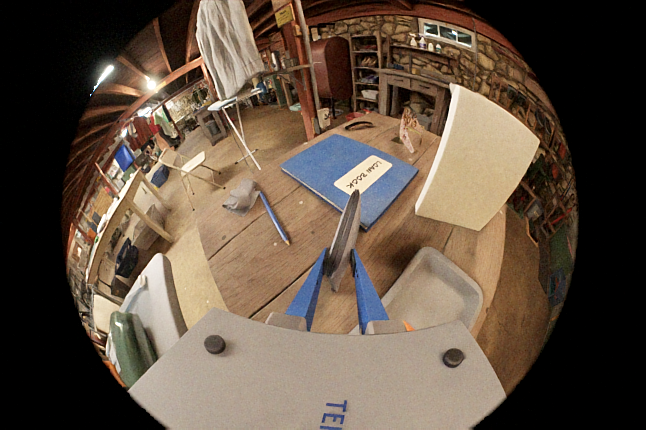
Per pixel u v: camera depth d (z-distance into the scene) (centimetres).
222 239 27.0
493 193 13.4
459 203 18.1
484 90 67.1
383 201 24.8
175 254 119.5
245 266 23.2
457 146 12.4
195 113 192.1
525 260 55.5
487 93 66.1
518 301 41.5
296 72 68.7
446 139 12.8
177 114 431.5
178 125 467.6
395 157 31.2
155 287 23.7
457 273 15.2
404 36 89.0
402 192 27.2
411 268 17.2
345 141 37.1
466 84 83.0
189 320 80.7
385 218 24.8
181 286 98.5
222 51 30.4
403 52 109.4
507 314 42.5
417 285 17.6
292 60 51.8
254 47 27.1
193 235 130.1
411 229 22.9
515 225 78.3
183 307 87.0
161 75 111.0
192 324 78.9
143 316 18.3
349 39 120.0
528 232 65.3
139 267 115.0
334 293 19.4
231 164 194.3
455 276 15.4
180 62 121.3
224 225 28.9
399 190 25.7
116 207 58.4
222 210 31.6
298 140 198.8
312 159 34.1
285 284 20.9
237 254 24.7
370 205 24.7
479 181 13.7
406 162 32.3
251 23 108.1
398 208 25.5
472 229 20.3
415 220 23.6
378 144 37.7
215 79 46.9
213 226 29.3
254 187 33.3
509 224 81.8
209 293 94.3
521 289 45.0
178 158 301.5
